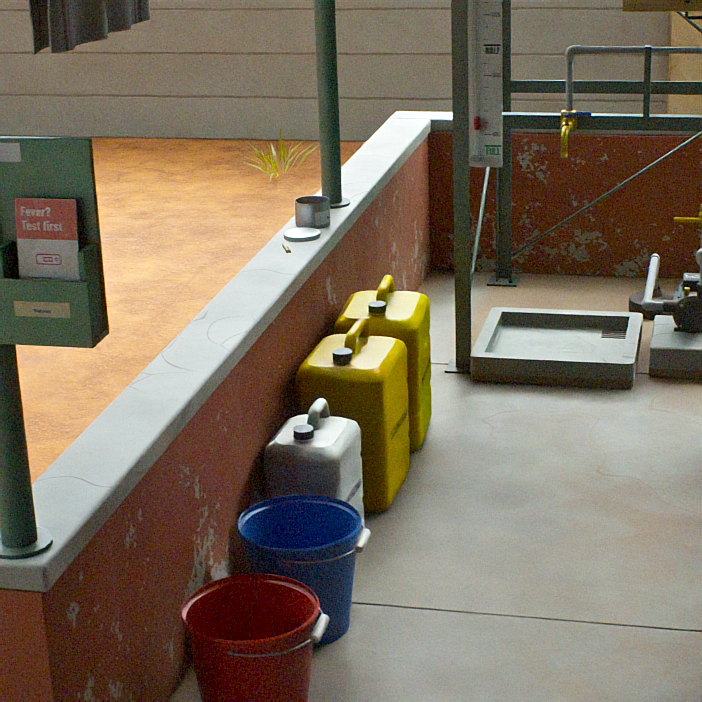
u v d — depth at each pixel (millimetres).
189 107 8296
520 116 5040
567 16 7695
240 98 8216
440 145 5843
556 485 4184
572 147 5735
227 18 8084
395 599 3639
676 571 3717
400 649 3431
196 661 3079
